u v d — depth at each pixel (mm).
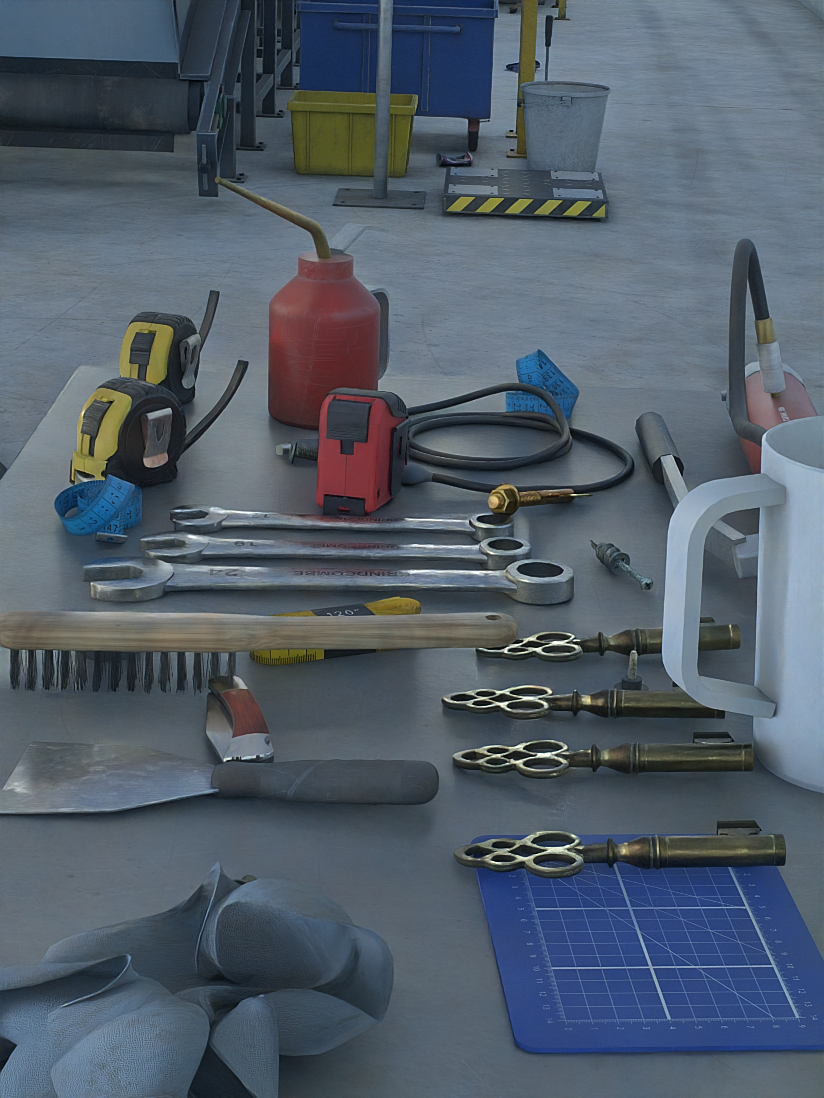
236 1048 803
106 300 5790
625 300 5977
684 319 5791
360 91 8106
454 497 1508
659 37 11854
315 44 8059
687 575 1053
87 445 1484
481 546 1378
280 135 8398
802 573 1058
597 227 6912
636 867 1004
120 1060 790
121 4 6946
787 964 926
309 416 1643
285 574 1328
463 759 1099
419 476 1522
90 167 7628
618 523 1467
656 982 909
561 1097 833
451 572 1337
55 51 7059
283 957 912
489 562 1372
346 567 1371
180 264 6225
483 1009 890
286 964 908
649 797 1078
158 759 1088
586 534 1444
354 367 1638
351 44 8055
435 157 8040
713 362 5380
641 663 1239
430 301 5894
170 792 1052
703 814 1062
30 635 1162
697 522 1046
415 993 900
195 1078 819
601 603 1326
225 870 994
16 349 5290
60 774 1074
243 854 1009
